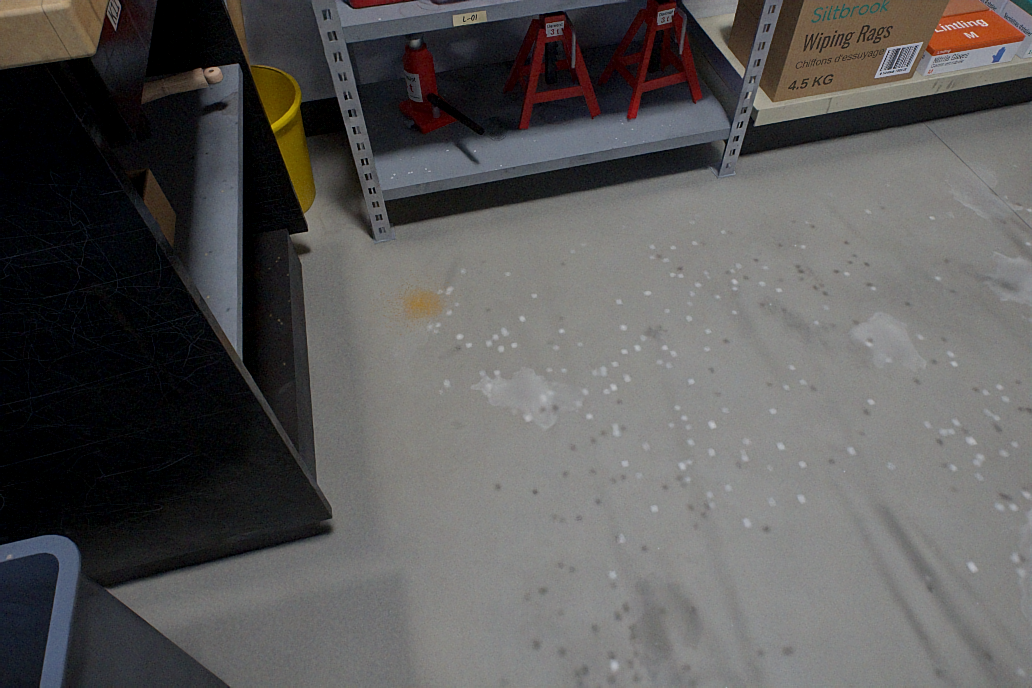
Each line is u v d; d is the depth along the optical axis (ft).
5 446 2.392
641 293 4.701
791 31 4.713
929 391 4.168
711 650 3.308
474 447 4.009
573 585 3.512
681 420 4.086
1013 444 3.938
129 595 3.535
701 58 5.764
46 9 1.313
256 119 3.985
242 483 2.975
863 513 3.708
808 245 4.941
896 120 5.704
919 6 4.763
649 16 4.851
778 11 4.371
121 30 1.776
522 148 4.970
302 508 3.290
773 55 4.985
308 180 5.160
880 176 5.379
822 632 3.346
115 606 2.044
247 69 3.744
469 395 4.230
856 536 3.632
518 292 4.733
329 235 5.122
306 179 5.119
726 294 4.677
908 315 4.529
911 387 4.188
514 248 4.993
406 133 5.111
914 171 5.405
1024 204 5.147
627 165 5.534
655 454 3.954
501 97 5.364
